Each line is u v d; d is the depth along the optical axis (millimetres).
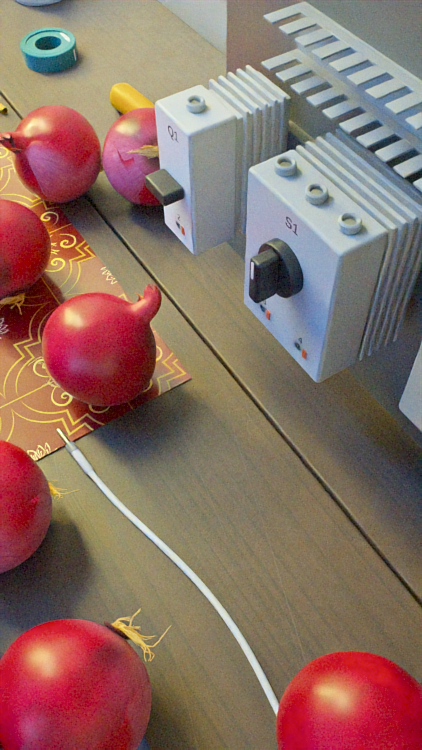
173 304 524
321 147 343
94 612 387
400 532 411
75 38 734
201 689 363
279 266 333
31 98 673
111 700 300
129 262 543
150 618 385
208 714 356
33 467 380
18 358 489
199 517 419
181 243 554
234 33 411
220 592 392
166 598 391
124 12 764
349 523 415
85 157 542
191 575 395
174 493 428
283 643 376
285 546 408
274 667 369
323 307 328
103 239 558
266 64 355
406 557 403
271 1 368
